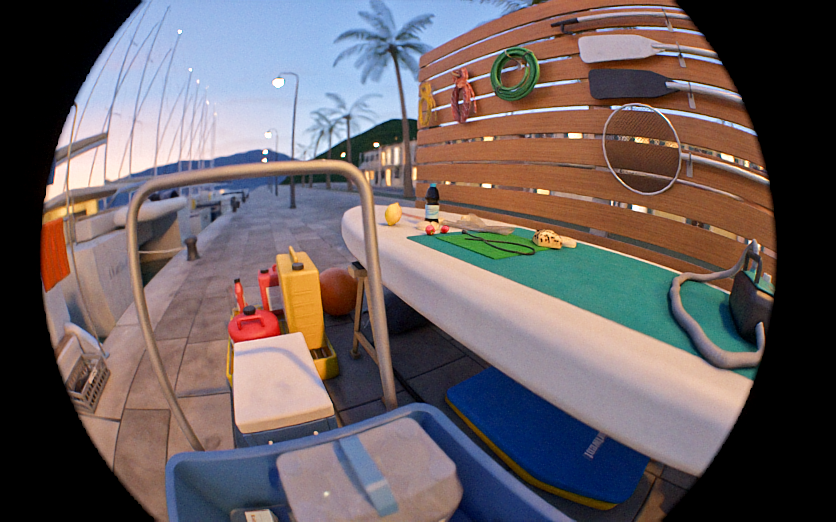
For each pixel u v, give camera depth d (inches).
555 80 35.22
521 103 43.11
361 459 9.62
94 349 40.47
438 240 31.15
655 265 23.33
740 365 3.72
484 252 25.89
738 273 8.82
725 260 15.15
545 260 24.27
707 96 11.69
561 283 18.27
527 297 16.09
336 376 47.09
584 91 31.19
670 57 14.54
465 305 18.71
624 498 12.66
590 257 25.89
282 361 30.18
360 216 49.56
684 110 16.74
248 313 43.00
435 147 68.65
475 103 52.03
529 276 19.80
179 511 4.50
